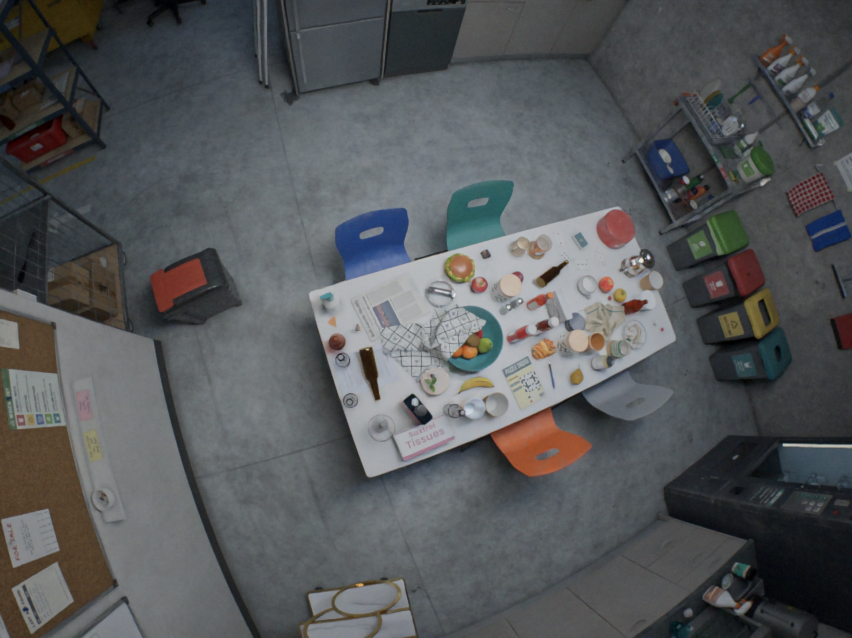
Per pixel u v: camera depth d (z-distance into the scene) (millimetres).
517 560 2068
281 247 2414
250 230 2414
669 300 2739
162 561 1274
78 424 1126
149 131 2511
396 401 1553
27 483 746
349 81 2747
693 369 2609
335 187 2581
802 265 1948
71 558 781
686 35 2229
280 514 1973
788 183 1899
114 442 1328
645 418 2442
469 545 2066
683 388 2551
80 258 1997
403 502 2096
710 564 1452
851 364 1640
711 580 1318
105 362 1464
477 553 2057
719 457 2197
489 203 1997
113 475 1228
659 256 2837
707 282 2514
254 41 2888
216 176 2485
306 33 2155
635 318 1818
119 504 1077
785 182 1921
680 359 2613
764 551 1370
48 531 743
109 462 1237
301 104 2743
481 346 1567
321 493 2046
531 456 1686
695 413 2510
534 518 2160
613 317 1793
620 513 2228
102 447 1124
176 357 2126
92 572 838
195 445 2003
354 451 2143
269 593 1812
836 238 1597
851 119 1302
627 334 1779
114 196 2331
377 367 1579
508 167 2831
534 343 1703
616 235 1812
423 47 2663
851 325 1587
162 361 2074
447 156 2777
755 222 2272
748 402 2614
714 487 1883
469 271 1665
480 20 2591
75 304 1477
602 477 2287
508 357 1669
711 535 1683
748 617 1142
